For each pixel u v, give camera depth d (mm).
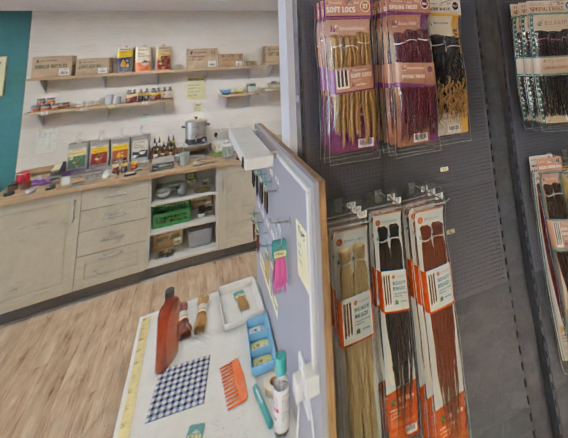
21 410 2054
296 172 1038
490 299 1383
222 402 1093
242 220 3319
